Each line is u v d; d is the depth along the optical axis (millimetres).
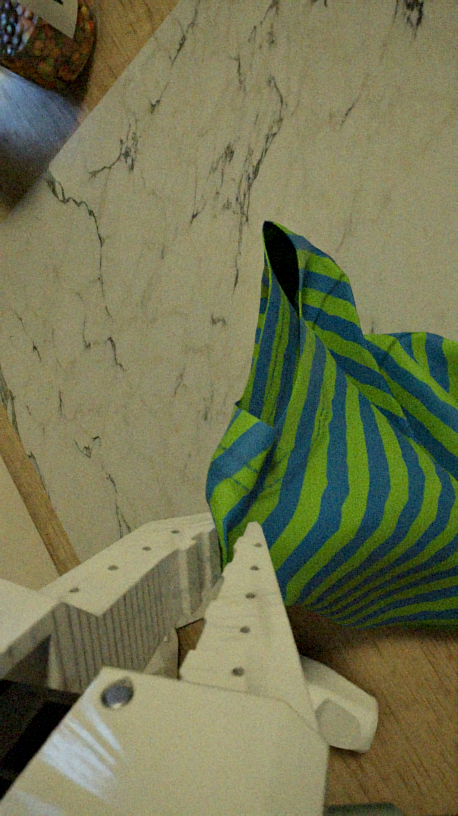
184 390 302
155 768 60
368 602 211
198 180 279
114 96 296
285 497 150
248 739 63
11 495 384
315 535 152
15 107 336
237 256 275
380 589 203
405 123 228
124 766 60
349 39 234
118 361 322
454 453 219
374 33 229
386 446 196
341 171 244
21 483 384
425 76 222
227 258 277
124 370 321
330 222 249
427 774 268
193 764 60
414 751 270
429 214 229
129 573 107
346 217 246
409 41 224
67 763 61
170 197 289
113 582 104
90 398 337
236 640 88
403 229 235
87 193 315
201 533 126
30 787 58
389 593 211
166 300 299
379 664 272
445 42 217
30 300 350
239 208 270
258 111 258
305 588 160
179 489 314
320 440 178
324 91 242
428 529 182
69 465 355
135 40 288
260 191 264
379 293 243
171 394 307
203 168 277
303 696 76
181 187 284
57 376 348
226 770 59
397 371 227
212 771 59
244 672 81
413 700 266
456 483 203
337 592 180
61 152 320
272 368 194
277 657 84
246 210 269
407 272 236
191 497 310
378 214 239
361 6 230
